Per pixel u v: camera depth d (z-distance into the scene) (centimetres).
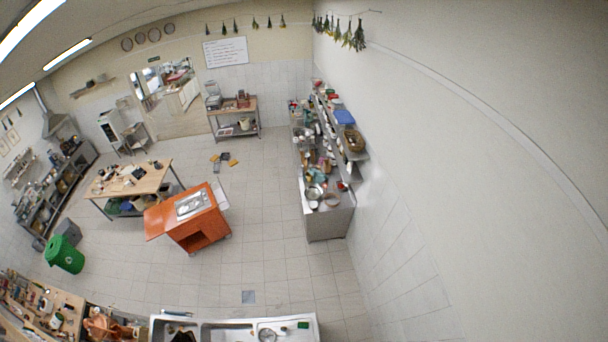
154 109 654.6
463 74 66.5
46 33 34.9
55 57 103.9
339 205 237.5
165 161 295.0
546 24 24.9
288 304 225.7
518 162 47.8
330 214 238.5
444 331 80.2
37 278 135.6
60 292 101.7
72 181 322.7
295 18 348.7
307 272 259.5
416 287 114.6
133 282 212.4
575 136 25.9
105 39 223.5
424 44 85.6
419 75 96.3
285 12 336.2
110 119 347.3
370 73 156.2
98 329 90.1
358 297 233.1
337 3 200.0
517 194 48.7
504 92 49.1
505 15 37.7
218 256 268.1
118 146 450.9
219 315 205.7
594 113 18.7
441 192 92.0
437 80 82.0
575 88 23.0
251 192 362.7
